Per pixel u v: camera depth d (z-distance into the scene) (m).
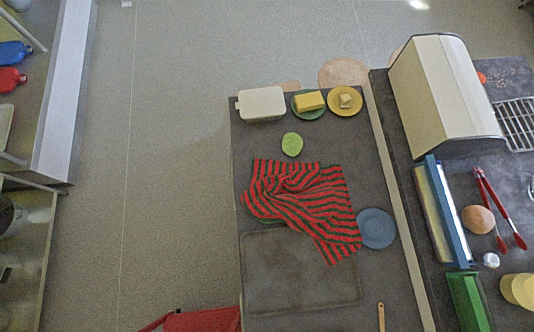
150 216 1.850
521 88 0.992
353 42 2.306
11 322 1.536
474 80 0.812
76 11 2.135
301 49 2.288
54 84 1.815
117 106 2.128
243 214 0.954
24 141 1.600
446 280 0.788
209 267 1.742
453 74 0.801
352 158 1.017
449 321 0.754
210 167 1.959
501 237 0.825
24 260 1.642
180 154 1.993
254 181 0.971
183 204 1.874
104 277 1.728
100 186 1.921
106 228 1.827
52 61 1.807
